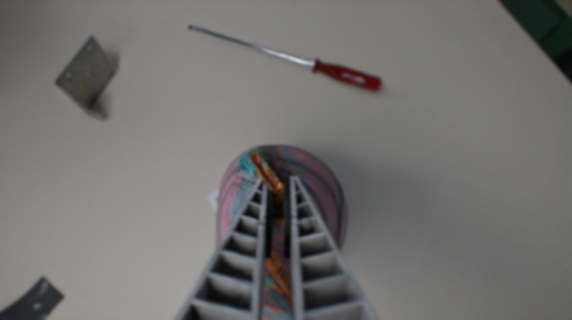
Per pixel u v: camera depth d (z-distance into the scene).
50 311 0.548
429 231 0.593
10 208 0.588
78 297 0.556
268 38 0.677
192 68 0.658
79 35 0.670
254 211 0.138
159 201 0.596
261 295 0.107
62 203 0.592
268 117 0.637
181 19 0.683
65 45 0.665
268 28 0.682
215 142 0.624
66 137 0.620
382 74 0.663
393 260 0.580
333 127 0.635
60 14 0.681
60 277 0.563
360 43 0.678
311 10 0.694
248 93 0.648
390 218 0.597
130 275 0.566
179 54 0.665
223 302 0.103
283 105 0.643
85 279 0.563
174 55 0.664
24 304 0.547
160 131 0.627
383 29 0.687
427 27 0.690
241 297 0.101
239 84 0.652
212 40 0.673
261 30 0.681
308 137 0.629
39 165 0.607
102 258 0.572
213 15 0.687
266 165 0.156
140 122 0.630
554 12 0.818
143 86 0.647
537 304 0.567
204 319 0.093
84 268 0.567
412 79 0.661
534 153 0.630
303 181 0.248
